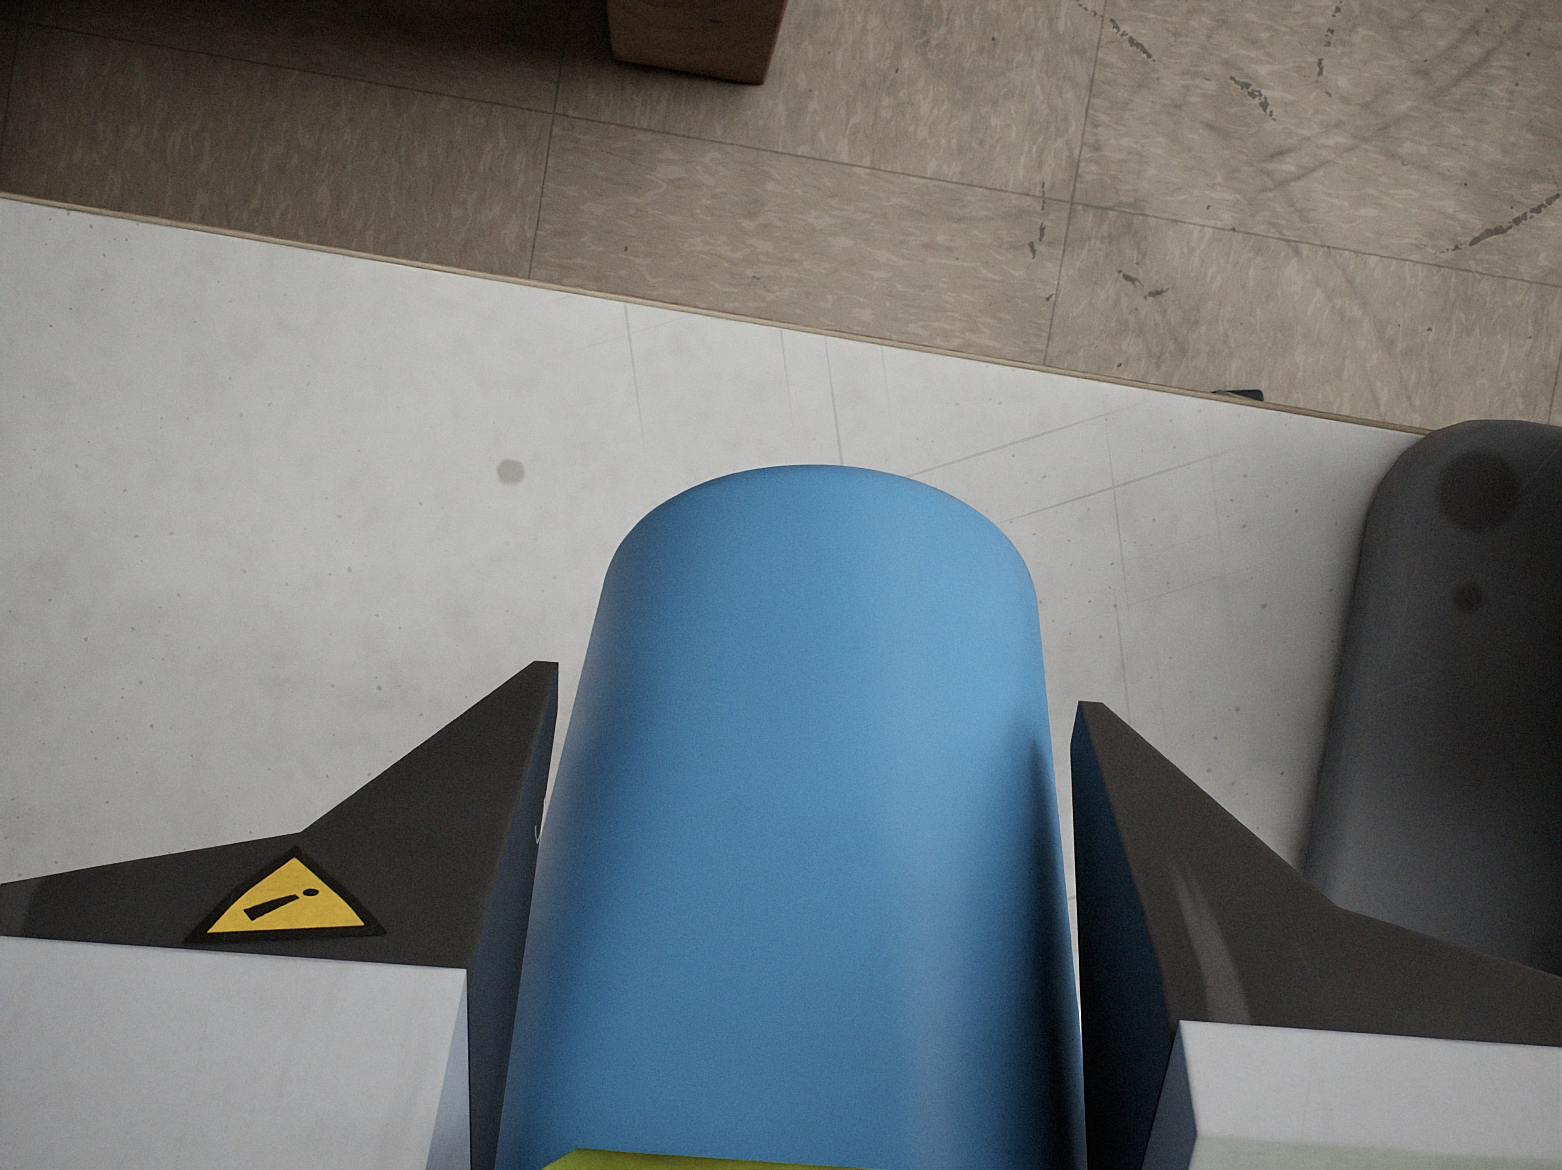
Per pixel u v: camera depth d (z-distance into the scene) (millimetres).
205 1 1243
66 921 166
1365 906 369
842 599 222
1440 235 1293
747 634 221
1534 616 367
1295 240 1288
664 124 1263
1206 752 380
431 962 165
